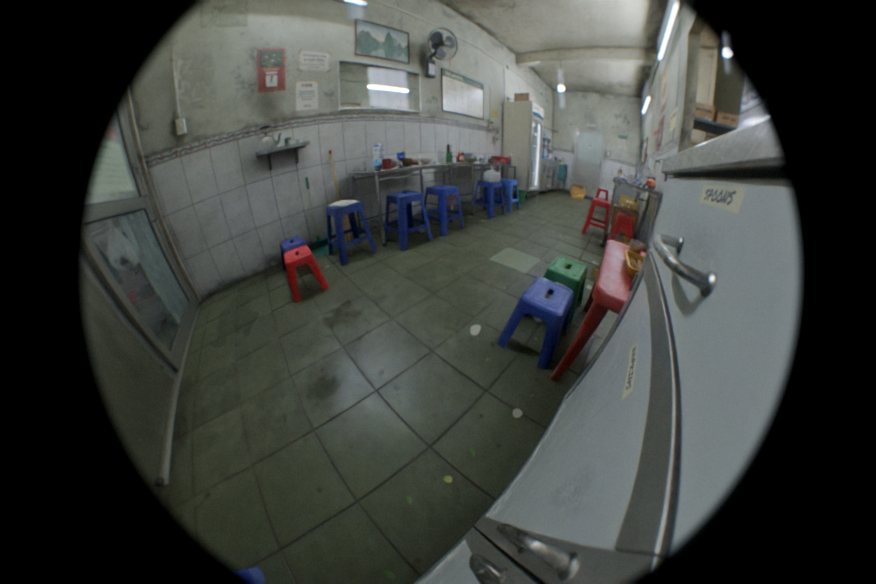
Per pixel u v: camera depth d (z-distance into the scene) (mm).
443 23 1624
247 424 483
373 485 413
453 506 368
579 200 4238
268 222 1474
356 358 856
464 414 647
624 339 274
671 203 190
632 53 1420
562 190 5445
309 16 803
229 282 1320
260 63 801
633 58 1459
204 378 582
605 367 311
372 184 2133
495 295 1240
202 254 1064
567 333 939
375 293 1276
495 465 472
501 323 1039
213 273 1180
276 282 1387
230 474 303
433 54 1615
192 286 1027
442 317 1093
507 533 80
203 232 1028
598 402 239
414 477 448
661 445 59
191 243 963
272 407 579
